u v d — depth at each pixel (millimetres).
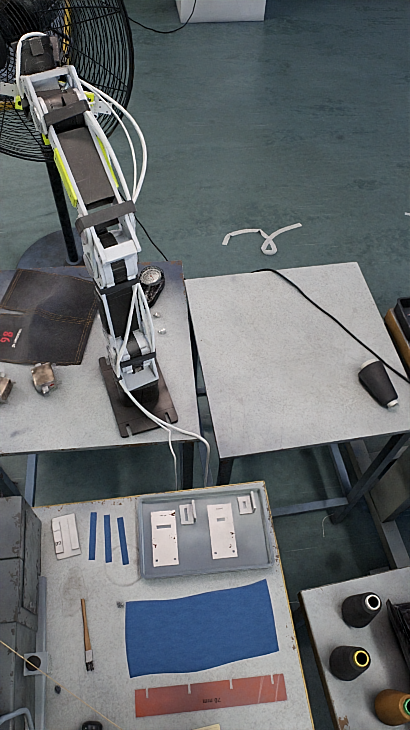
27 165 2790
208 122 3046
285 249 2502
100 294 941
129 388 1101
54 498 1820
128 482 1860
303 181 2780
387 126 3085
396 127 3083
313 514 1816
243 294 1361
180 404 1182
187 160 2847
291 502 1838
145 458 1911
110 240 873
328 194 2730
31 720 774
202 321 1309
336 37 3666
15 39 1406
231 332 1294
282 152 2911
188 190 2713
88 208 844
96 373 1219
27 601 847
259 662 900
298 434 1150
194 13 3663
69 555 985
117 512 1035
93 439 1129
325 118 3107
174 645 909
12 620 789
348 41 3640
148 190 2704
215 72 3351
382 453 1339
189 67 3376
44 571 971
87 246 843
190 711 856
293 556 1738
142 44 3525
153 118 3053
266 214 2631
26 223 2549
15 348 1244
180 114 3082
